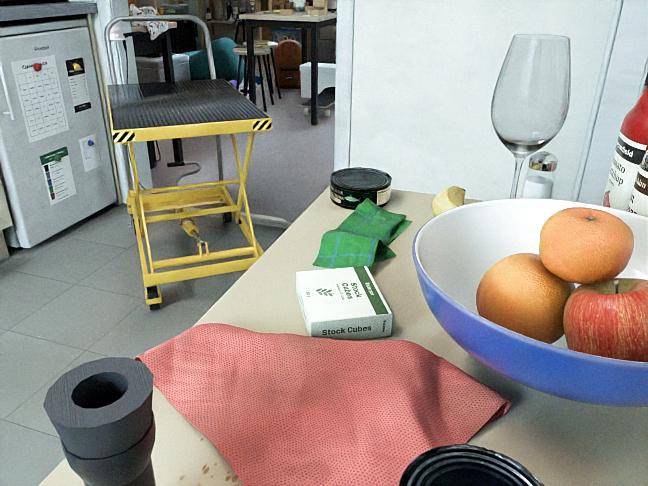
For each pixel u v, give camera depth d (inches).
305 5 167.62
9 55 77.51
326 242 24.41
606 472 13.97
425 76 78.25
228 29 284.53
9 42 77.19
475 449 13.03
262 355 17.48
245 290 21.78
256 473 13.47
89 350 65.68
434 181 84.29
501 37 72.94
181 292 77.58
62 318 71.63
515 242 20.62
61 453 51.72
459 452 12.96
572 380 12.78
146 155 104.69
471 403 15.78
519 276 16.27
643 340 13.69
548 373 12.98
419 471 12.51
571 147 75.74
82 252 88.28
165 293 77.31
